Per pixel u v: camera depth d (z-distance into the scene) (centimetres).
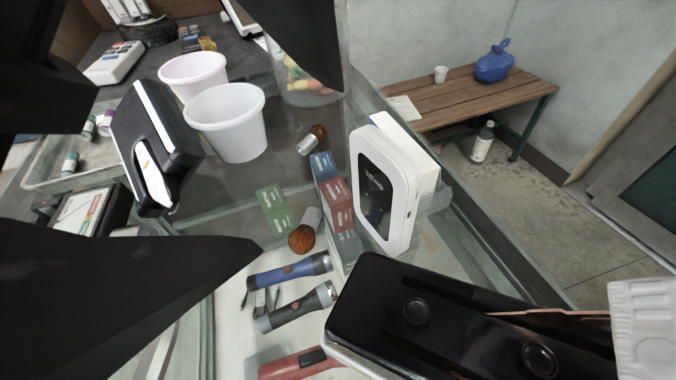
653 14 92.3
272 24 8.9
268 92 47.8
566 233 122.7
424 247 123.5
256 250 12.1
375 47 124.6
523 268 22.2
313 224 23.6
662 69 96.3
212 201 64.0
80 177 29.6
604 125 113.4
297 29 8.2
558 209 131.2
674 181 102.6
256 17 9.1
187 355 102.3
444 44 135.2
